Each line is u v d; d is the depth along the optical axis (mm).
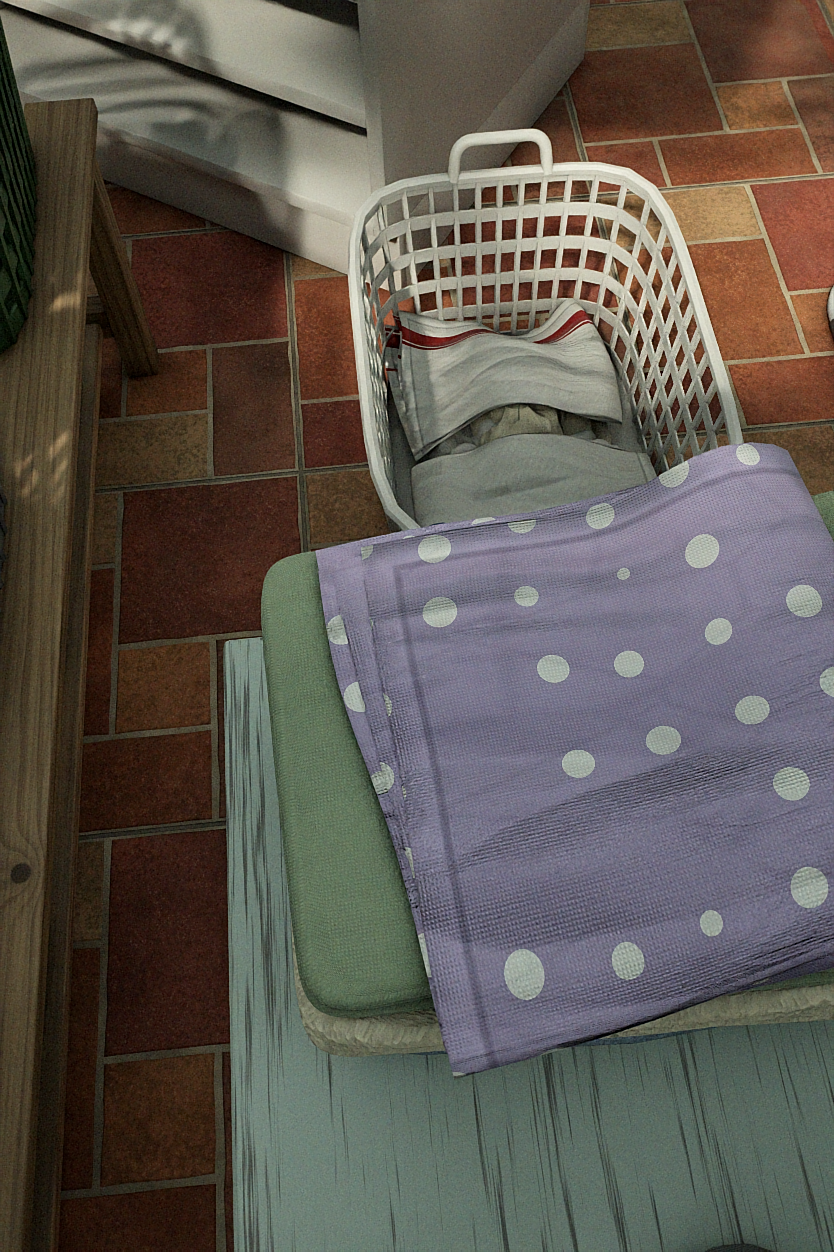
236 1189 454
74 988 1101
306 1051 479
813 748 377
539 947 369
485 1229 445
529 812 391
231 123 1518
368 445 1106
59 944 1020
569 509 454
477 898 378
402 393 1393
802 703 386
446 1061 476
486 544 445
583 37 1739
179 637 1291
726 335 1494
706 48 1792
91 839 1176
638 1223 444
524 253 1578
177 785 1202
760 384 1452
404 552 445
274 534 1357
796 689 389
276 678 430
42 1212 914
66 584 914
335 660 425
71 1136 1036
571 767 397
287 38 1351
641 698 407
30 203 1089
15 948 763
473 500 1253
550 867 381
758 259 1561
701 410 1192
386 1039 387
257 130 1510
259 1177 456
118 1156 1027
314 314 1532
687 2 1852
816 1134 458
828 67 1761
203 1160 1023
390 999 372
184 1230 996
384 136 1300
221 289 1559
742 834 368
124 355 1447
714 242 1581
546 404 1313
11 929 769
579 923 371
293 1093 471
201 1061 1065
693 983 358
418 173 1422
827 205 1610
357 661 423
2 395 1003
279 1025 484
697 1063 473
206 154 1489
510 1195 450
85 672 1170
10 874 788
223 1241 992
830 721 382
